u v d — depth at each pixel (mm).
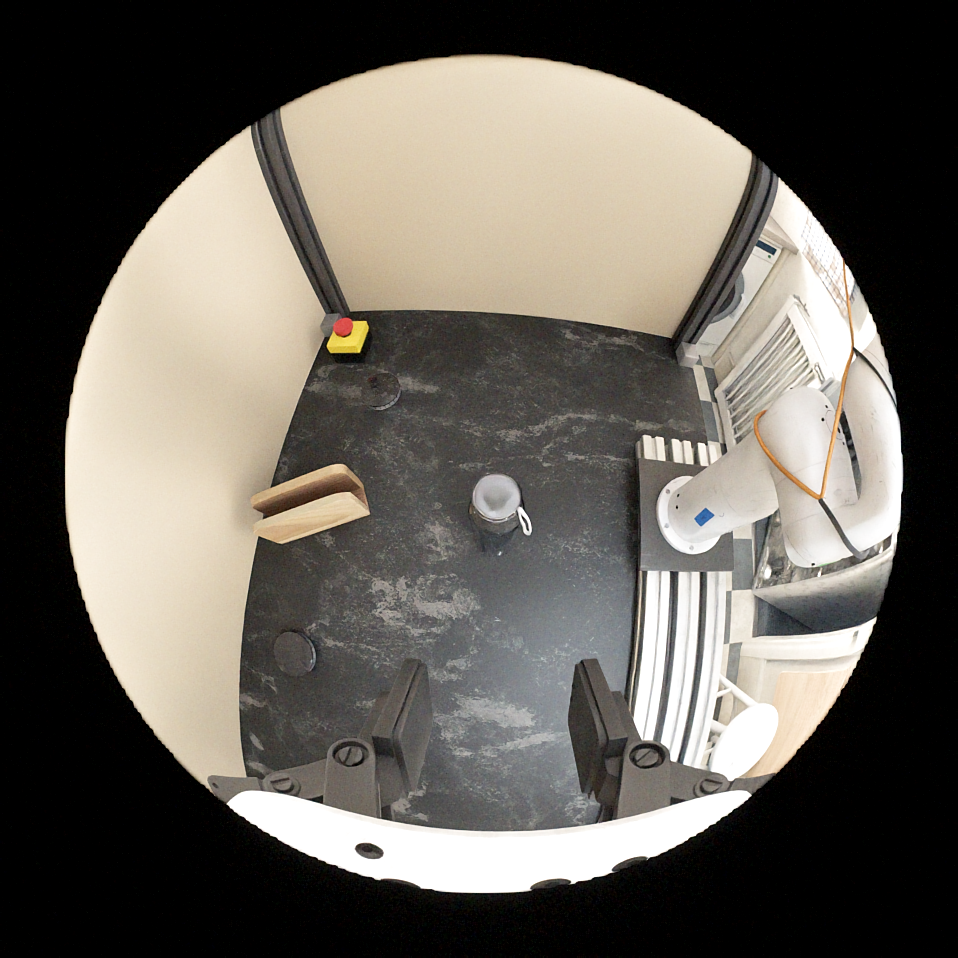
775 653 856
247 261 397
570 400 623
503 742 425
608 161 348
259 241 406
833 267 484
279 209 413
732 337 1361
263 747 402
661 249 480
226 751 345
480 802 383
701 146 254
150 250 190
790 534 228
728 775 547
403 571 523
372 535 544
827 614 839
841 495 182
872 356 120
